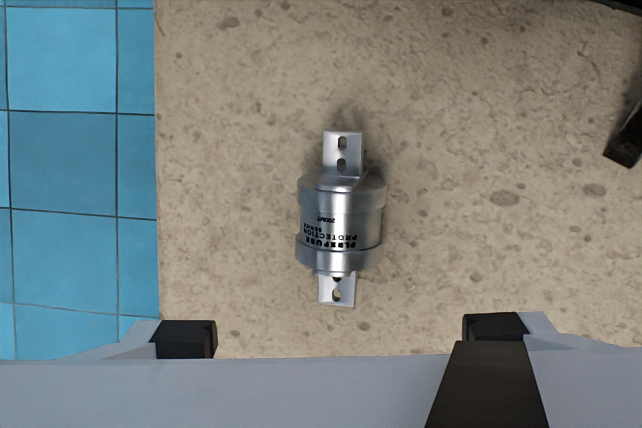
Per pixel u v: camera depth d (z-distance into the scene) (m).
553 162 0.310
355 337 0.348
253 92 0.327
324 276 0.324
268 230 0.342
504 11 0.298
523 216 0.319
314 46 0.316
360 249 0.310
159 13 0.326
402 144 0.320
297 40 0.317
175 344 0.162
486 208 0.321
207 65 0.327
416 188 0.324
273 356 0.359
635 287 0.318
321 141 0.327
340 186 0.301
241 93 0.328
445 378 0.096
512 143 0.312
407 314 0.340
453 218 0.325
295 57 0.319
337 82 0.319
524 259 0.324
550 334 0.159
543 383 0.113
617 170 0.306
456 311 0.336
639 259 0.314
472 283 0.331
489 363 0.107
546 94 0.304
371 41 0.311
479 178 0.318
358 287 0.341
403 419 0.104
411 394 0.112
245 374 0.120
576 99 0.302
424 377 0.117
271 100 0.326
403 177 0.324
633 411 0.103
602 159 0.306
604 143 0.305
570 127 0.305
